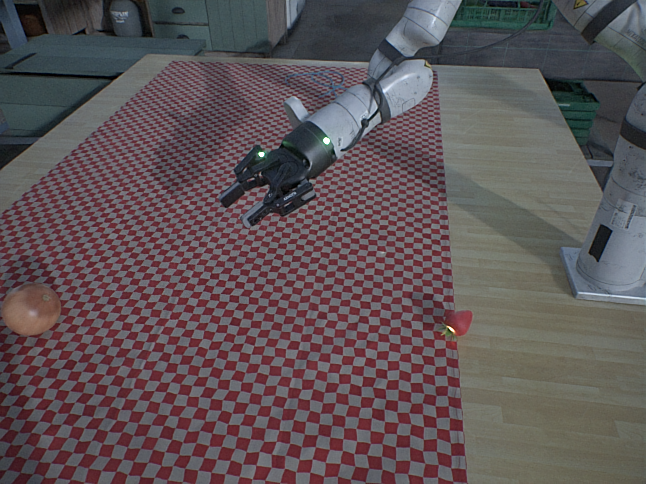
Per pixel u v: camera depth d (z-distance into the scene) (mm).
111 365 709
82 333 757
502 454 600
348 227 954
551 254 885
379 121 767
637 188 689
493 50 2002
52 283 844
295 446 611
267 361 711
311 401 659
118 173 1123
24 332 722
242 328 760
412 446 608
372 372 694
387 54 764
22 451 611
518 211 989
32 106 2511
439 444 610
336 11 5219
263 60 1695
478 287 823
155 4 3809
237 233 944
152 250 909
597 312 776
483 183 1071
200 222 973
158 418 643
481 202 1015
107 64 2401
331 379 686
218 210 1004
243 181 736
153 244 922
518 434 620
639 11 652
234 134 1265
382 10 5222
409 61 746
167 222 975
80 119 1350
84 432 629
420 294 811
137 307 797
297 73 1592
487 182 1073
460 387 673
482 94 1443
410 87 749
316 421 636
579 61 1975
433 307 788
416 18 744
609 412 642
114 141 1245
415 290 818
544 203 1009
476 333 747
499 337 740
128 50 2560
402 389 671
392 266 865
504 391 668
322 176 1100
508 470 585
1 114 2769
